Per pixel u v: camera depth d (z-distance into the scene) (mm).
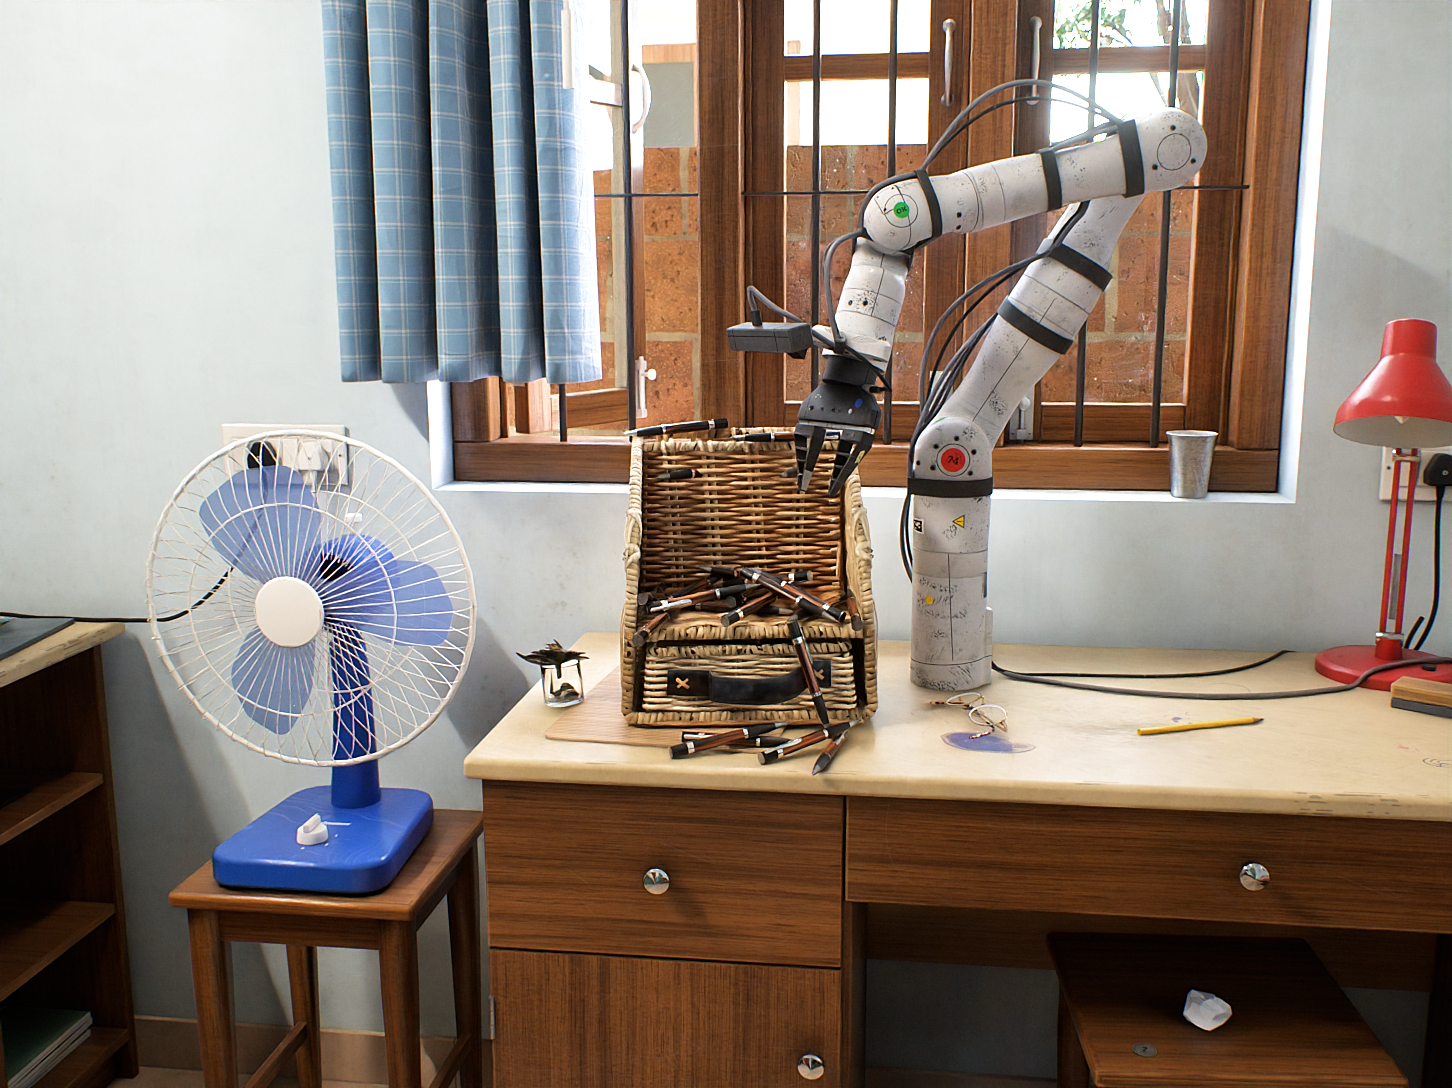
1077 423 1985
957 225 1563
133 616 2118
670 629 1533
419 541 2034
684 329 2727
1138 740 1516
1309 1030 1512
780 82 2002
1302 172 1856
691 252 2698
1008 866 1427
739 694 1512
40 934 2056
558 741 1522
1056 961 1676
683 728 1554
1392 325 1518
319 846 1757
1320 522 1858
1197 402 2006
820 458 1672
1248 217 1891
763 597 1567
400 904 1695
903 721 1586
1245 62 1902
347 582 1680
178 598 2103
